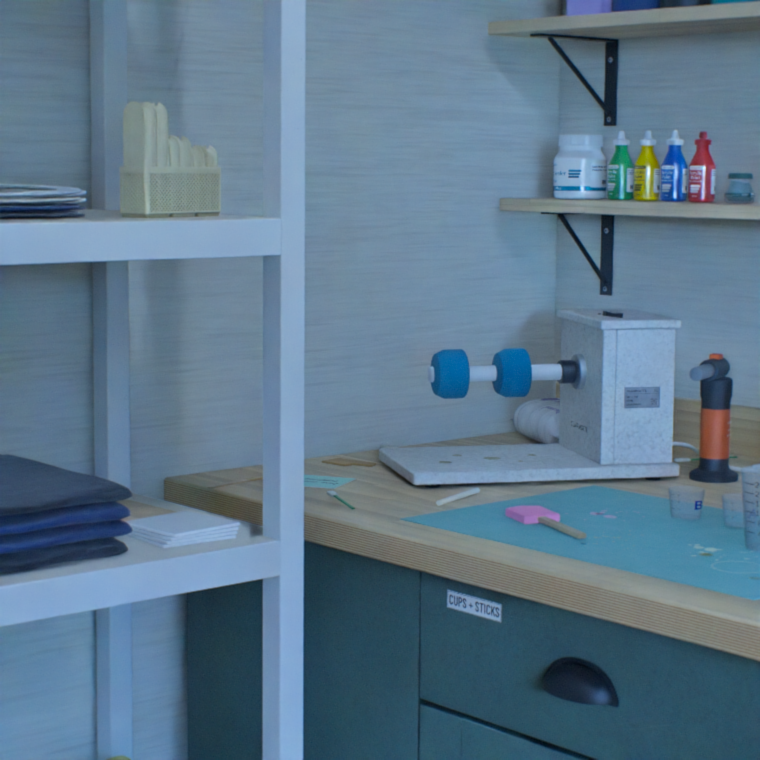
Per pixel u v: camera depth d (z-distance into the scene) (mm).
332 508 2134
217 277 2411
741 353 2579
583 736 1845
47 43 2207
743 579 1780
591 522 2056
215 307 2414
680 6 2431
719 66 2572
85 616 2325
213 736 2355
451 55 2652
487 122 2714
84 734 2342
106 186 2220
